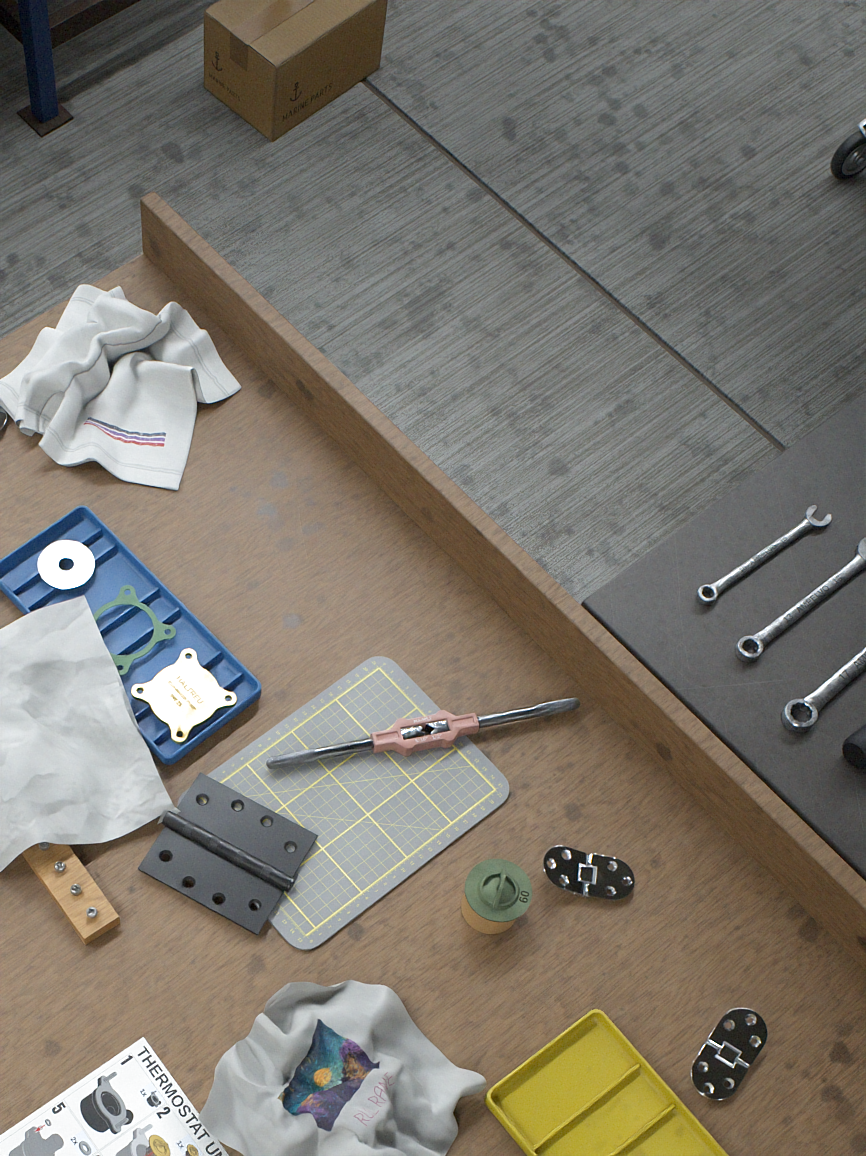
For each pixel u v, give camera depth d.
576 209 2.553
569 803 1.128
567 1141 1.028
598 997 1.071
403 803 1.123
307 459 1.244
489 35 2.707
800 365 2.432
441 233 2.530
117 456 1.239
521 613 1.170
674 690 1.166
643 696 1.100
